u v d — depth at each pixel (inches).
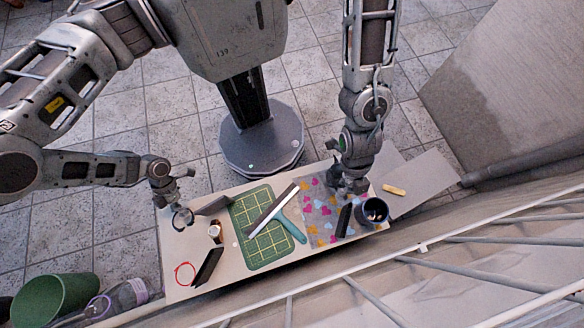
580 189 20.47
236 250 27.27
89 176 15.47
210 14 17.72
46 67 12.43
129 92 65.75
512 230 17.62
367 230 28.21
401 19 77.78
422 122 62.96
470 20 77.84
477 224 19.32
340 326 15.25
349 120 14.74
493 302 15.83
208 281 26.04
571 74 33.83
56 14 77.24
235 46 21.45
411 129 62.08
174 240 27.62
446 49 73.05
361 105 12.44
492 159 49.75
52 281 43.97
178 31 17.88
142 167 21.15
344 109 14.06
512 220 17.72
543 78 37.15
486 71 45.58
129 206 53.83
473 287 16.16
